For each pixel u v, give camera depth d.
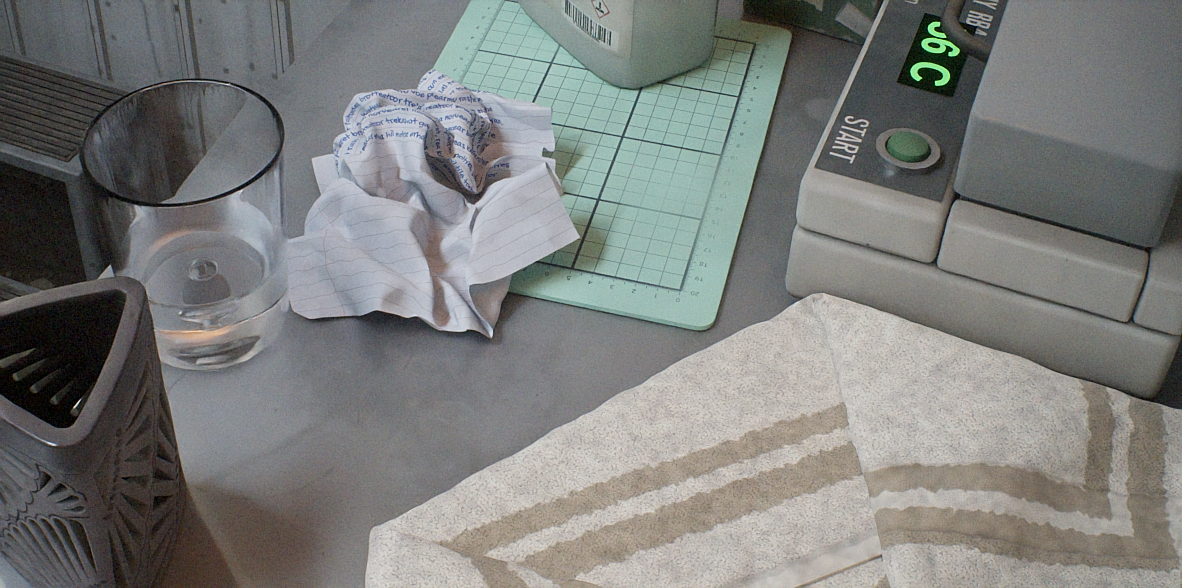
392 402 0.669
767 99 0.829
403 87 0.833
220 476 0.636
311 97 0.824
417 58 0.852
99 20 1.703
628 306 0.712
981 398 0.645
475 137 0.772
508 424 0.662
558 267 0.729
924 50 0.740
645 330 0.706
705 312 0.710
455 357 0.690
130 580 0.562
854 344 0.676
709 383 0.672
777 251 0.747
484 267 0.702
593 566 0.603
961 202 0.661
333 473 0.640
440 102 0.745
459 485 0.626
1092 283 0.642
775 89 0.835
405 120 0.723
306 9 1.581
